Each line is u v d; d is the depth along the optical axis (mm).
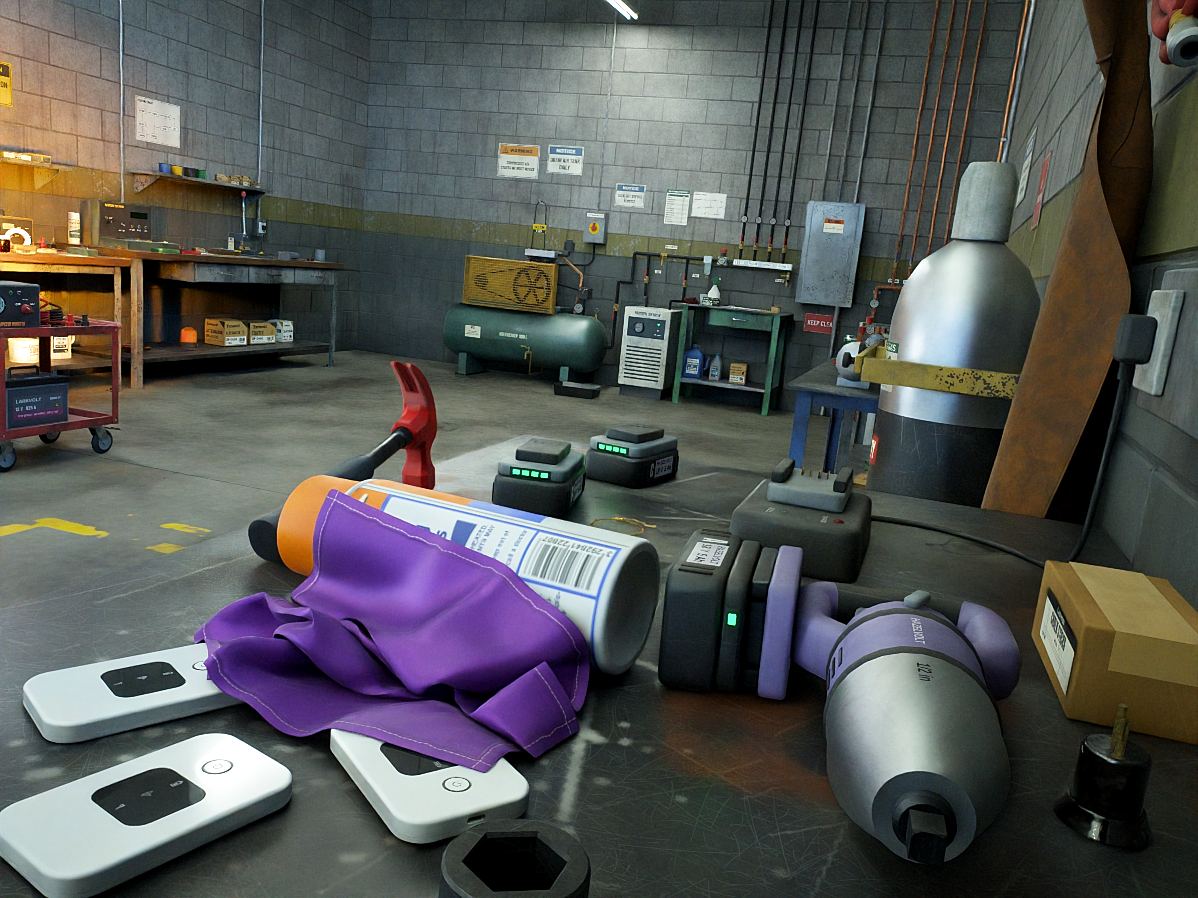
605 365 9132
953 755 387
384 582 600
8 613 582
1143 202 1146
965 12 7712
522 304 8597
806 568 804
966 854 431
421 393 910
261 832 396
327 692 513
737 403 8782
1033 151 3407
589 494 1019
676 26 8444
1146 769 450
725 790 463
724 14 8301
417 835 395
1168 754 551
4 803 400
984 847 438
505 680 512
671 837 420
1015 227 3685
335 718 488
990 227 1626
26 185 6206
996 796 398
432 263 9553
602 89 8740
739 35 8286
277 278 7628
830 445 4661
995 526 1060
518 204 9168
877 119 8035
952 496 1640
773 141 8329
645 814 436
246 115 7962
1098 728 575
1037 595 824
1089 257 1115
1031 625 746
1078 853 442
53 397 4455
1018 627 738
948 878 412
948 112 7858
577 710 510
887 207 8112
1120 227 1151
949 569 875
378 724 463
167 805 389
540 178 9057
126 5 6713
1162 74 1259
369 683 516
